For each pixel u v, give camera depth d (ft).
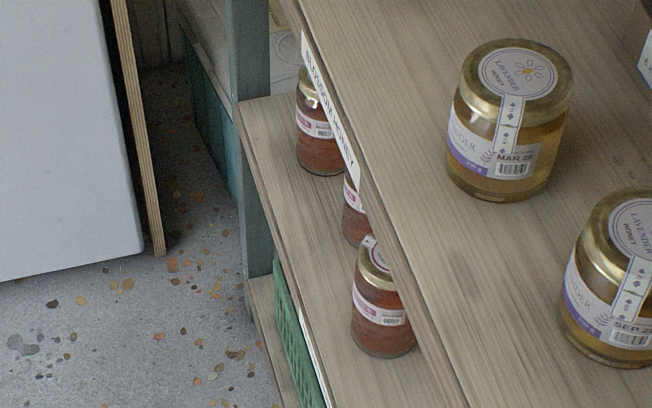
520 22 2.463
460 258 2.027
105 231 5.356
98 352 5.347
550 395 1.821
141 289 5.589
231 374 5.210
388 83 2.358
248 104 4.110
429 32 2.462
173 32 6.553
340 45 2.453
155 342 5.364
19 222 5.157
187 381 5.201
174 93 6.565
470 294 1.971
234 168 5.575
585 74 2.335
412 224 2.090
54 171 4.930
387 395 3.230
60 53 4.383
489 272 2.001
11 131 4.669
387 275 3.000
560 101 1.912
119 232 5.386
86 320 5.482
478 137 1.986
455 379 1.858
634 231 1.706
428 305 1.963
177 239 5.796
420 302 1.970
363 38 2.464
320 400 4.077
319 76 2.436
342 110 2.317
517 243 2.041
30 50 4.336
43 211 5.133
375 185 2.170
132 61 4.586
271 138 3.981
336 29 2.491
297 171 3.862
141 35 6.478
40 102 4.572
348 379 3.276
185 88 6.589
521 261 2.012
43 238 5.292
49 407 5.157
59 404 5.164
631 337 1.752
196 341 5.348
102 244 5.432
